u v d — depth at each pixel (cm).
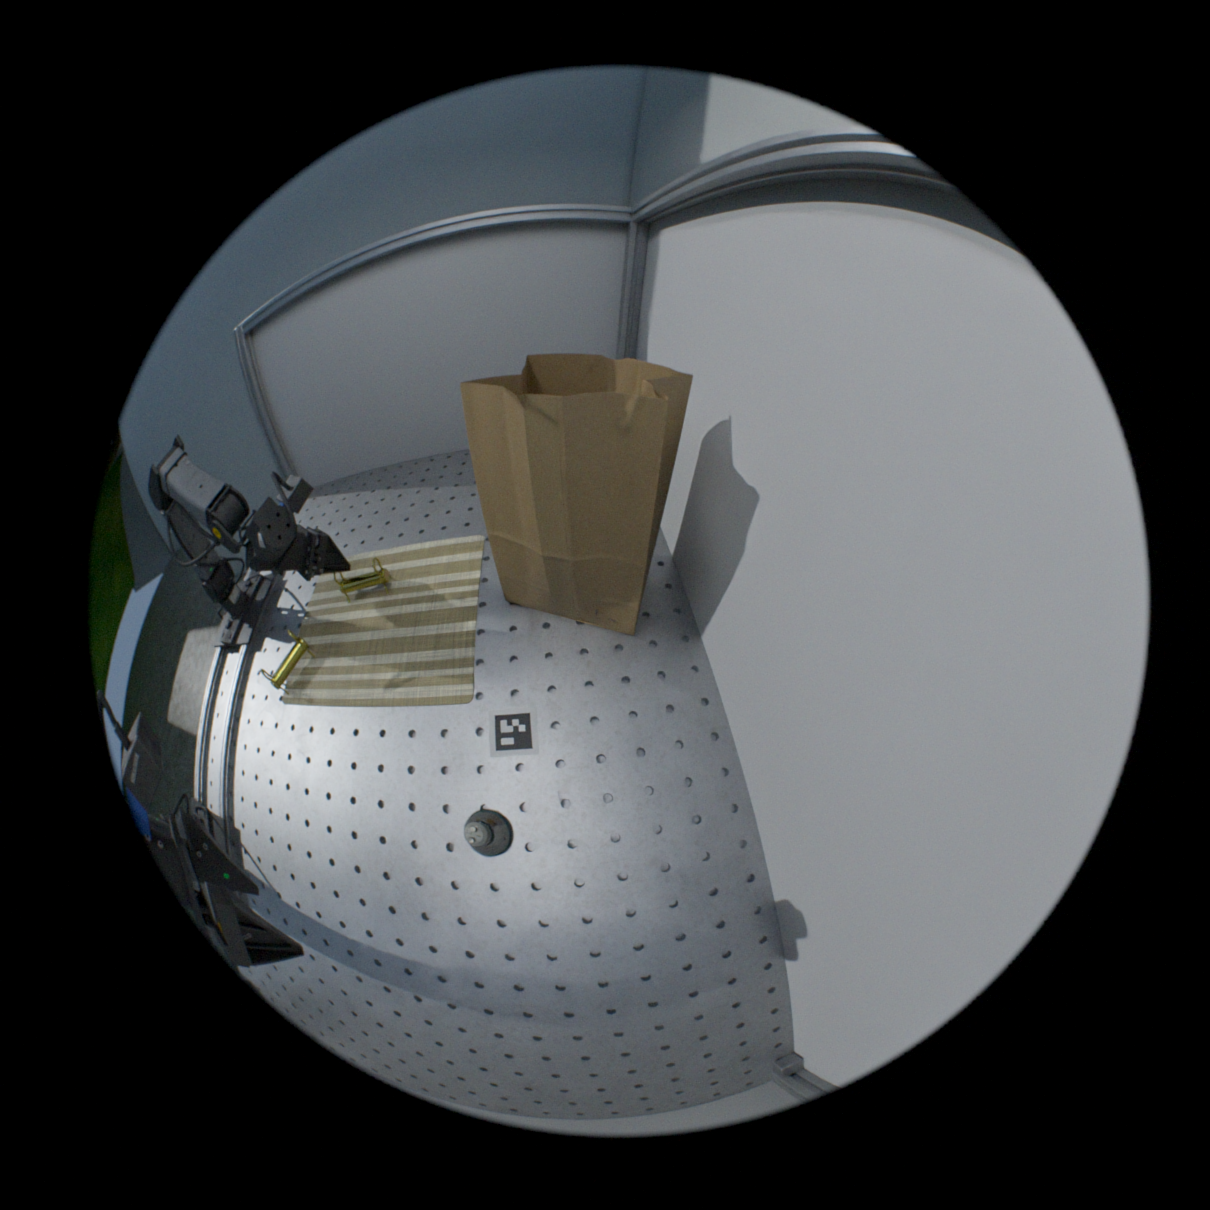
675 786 37.3
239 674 33.9
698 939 24.9
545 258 43.9
